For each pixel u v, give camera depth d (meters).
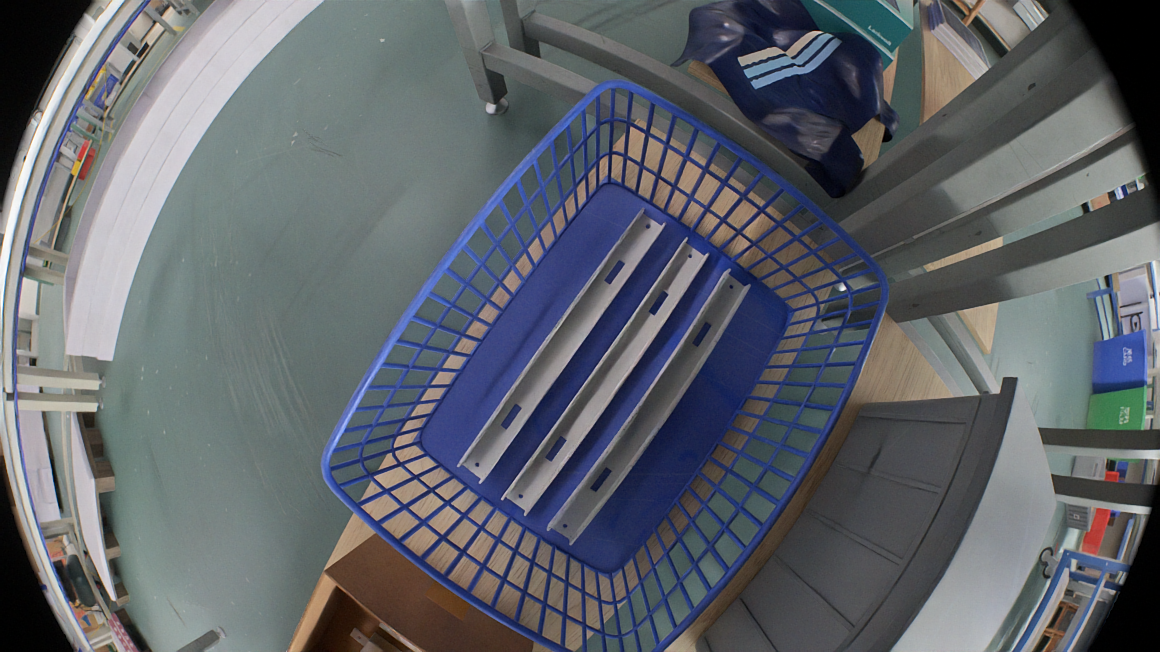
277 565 0.507
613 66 0.450
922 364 0.364
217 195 0.592
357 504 0.219
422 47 0.620
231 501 0.519
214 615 0.473
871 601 0.174
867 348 0.226
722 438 0.352
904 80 0.632
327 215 0.578
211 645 0.384
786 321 0.365
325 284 0.564
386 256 0.568
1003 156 0.109
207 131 0.622
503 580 0.250
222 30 0.420
